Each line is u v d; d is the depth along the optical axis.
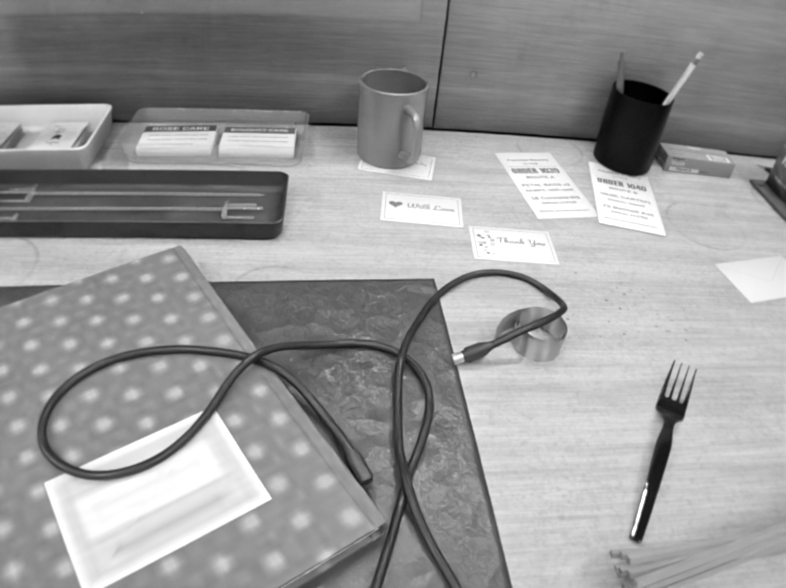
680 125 0.833
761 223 0.720
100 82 0.742
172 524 0.360
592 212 0.696
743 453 0.454
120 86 0.748
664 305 0.582
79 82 0.739
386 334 0.522
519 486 0.421
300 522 0.370
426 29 0.730
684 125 0.834
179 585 0.333
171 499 0.373
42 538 0.344
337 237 0.619
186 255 0.553
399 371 0.478
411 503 0.393
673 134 0.843
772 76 0.786
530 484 0.423
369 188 0.693
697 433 0.467
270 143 0.724
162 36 0.711
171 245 0.590
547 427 0.462
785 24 0.737
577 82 0.785
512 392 0.485
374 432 0.446
